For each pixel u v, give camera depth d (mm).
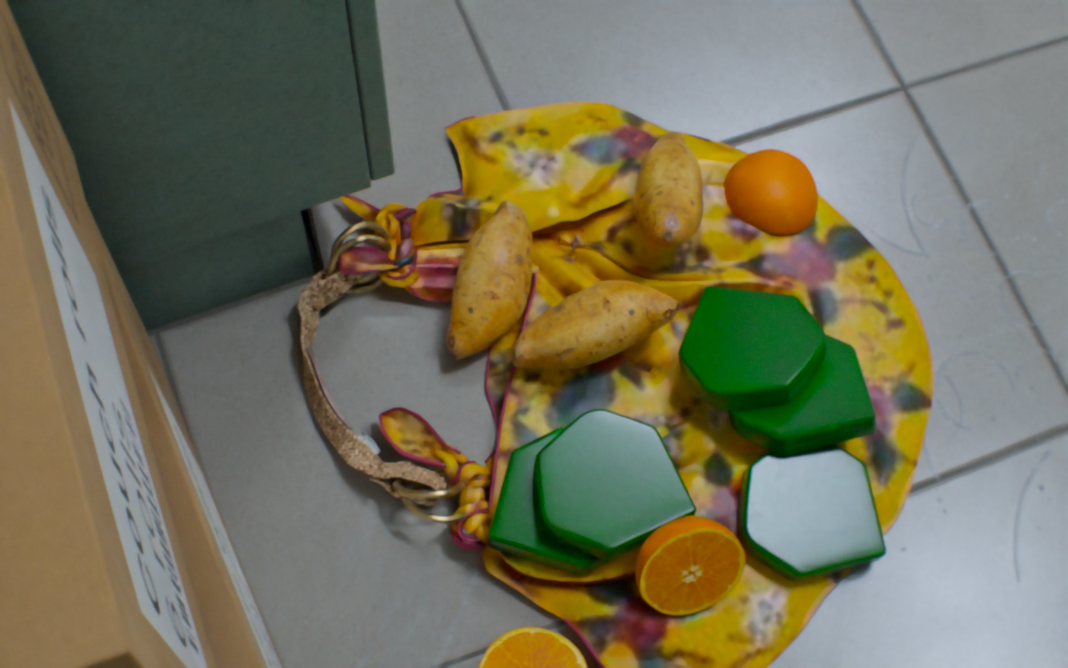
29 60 769
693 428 1106
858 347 1138
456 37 1259
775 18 1270
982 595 1083
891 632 1073
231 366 1146
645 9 1272
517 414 1115
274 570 1087
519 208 1144
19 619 492
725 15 1270
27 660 487
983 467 1120
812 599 1077
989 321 1166
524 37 1260
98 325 721
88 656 487
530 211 1163
